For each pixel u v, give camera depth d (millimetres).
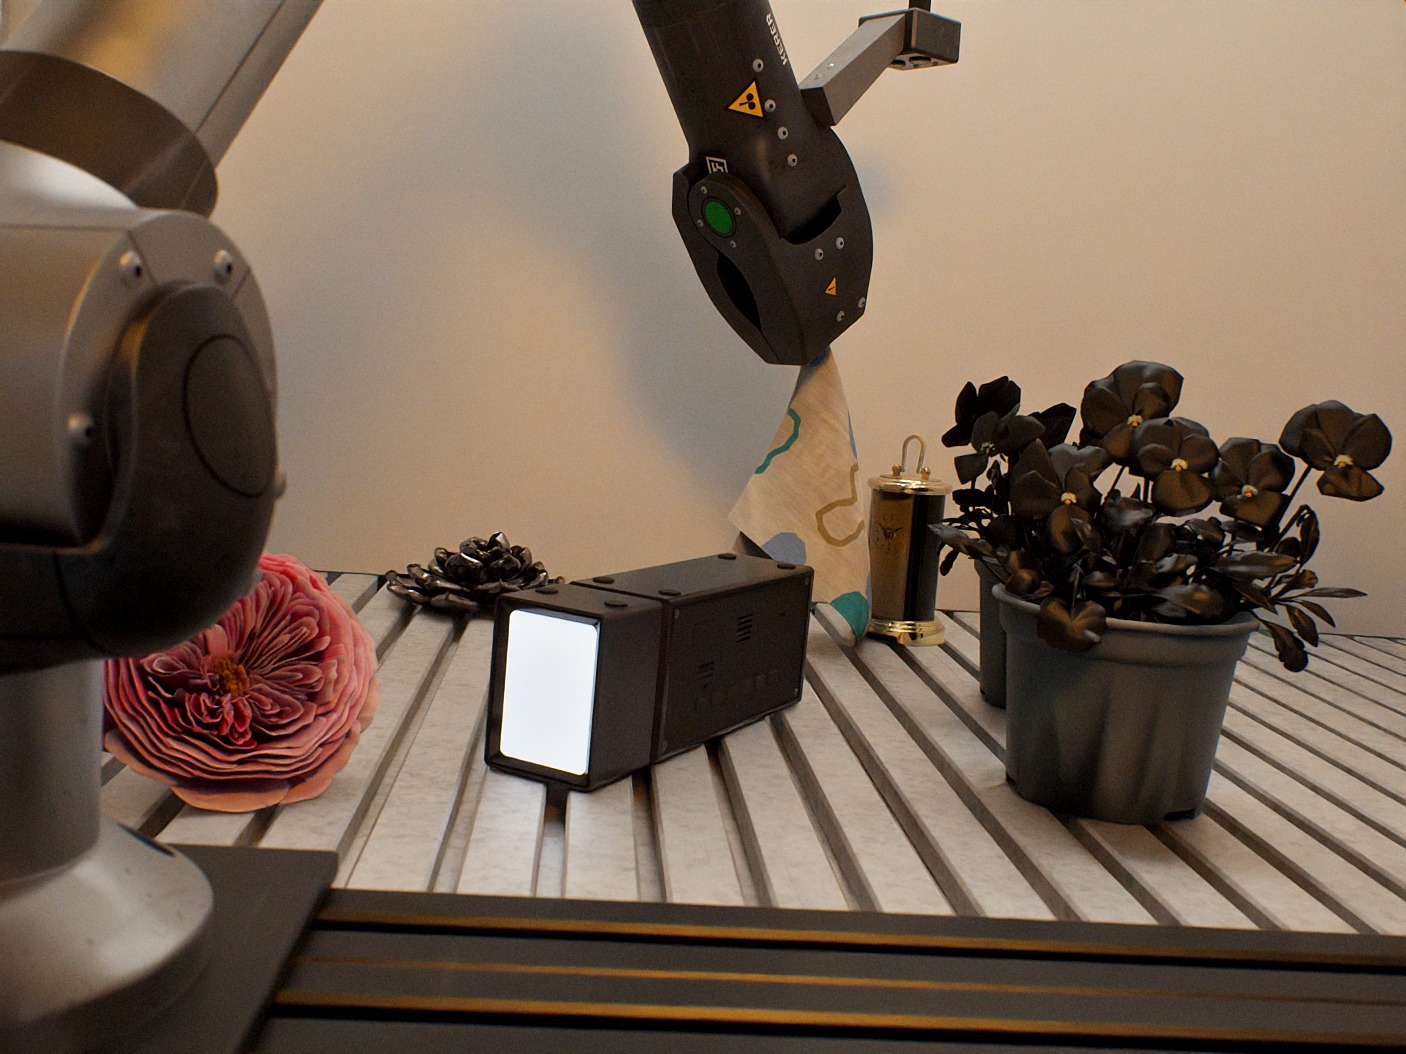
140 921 253
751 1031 280
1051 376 1006
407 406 976
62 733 249
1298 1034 289
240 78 303
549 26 953
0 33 915
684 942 318
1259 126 996
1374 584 1042
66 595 218
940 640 889
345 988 276
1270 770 649
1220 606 527
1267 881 500
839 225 787
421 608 880
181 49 288
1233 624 542
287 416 971
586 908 325
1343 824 574
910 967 306
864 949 322
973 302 996
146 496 220
